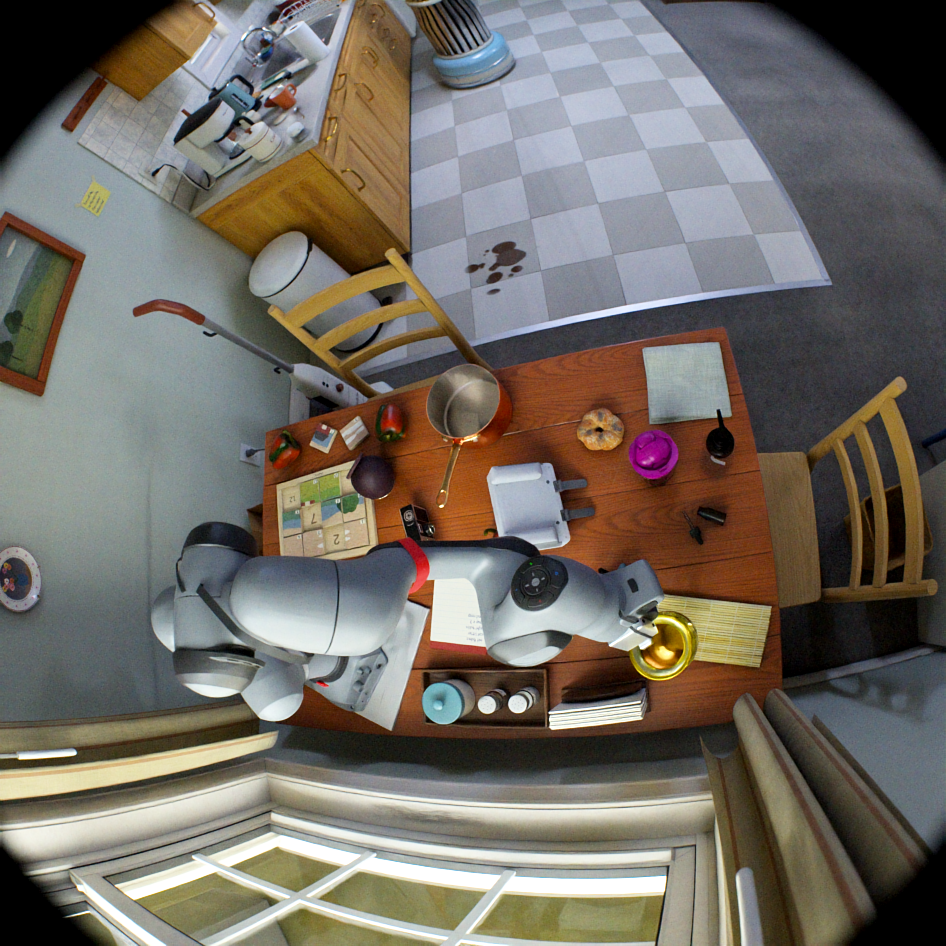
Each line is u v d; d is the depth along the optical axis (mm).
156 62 1113
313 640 538
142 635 1343
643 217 1897
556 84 2209
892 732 677
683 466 991
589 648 999
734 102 1806
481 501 1136
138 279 1434
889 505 1348
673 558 969
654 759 965
